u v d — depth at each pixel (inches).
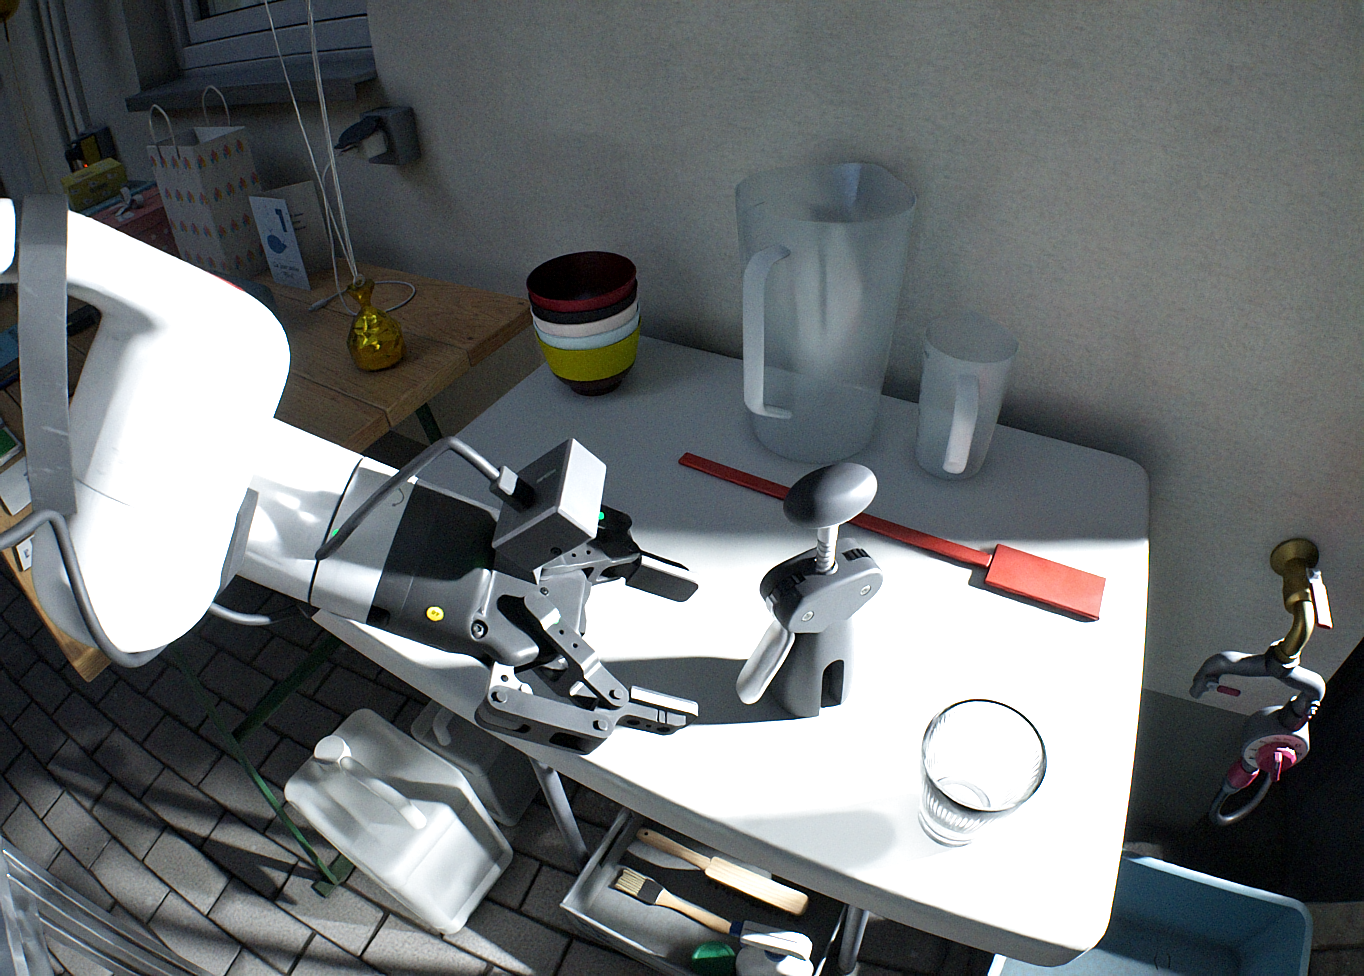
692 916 37.03
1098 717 17.91
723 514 25.05
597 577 15.11
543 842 41.06
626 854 40.45
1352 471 23.61
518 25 29.83
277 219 36.84
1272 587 27.87
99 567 7.20
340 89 34.32
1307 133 18.95
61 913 13.56
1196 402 25.62
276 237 37.78
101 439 7.27
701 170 30.08
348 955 33.30
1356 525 24.52
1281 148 19.64
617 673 19.67
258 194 37.23
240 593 56.68
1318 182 19.53
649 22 27.30
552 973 34.07
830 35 24.67
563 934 36.22
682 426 29.20
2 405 29.39
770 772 17.16
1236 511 27.01
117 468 7.33
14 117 67.90
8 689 43.85
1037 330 27.29
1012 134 23.80
